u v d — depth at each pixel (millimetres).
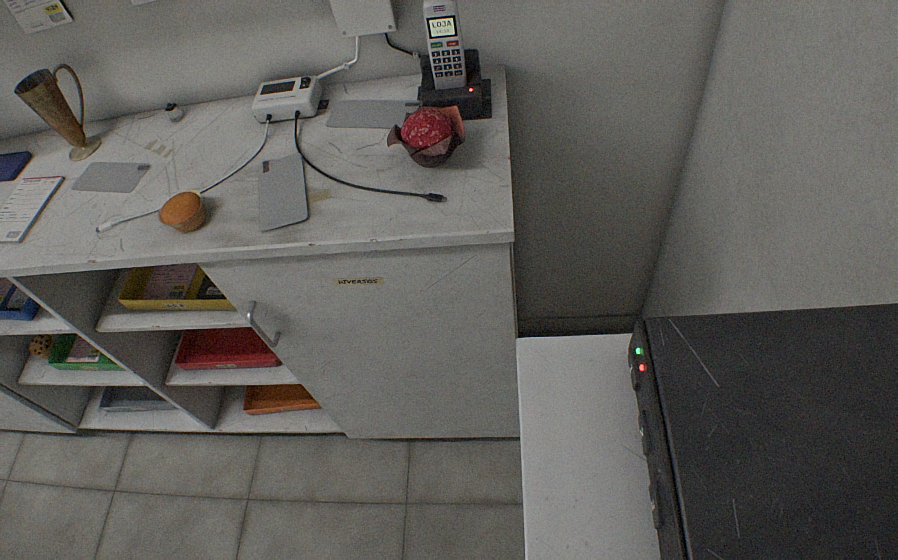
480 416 1213
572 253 1278
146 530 1404
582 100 922
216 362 1196
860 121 470
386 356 979
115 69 891
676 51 832
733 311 828
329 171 779
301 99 833
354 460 1442
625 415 359
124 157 889
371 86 889
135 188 832
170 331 1280
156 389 1215
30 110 963
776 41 618
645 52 838
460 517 1317
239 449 1509
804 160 583
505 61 866
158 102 951
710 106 866
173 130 910
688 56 838
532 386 382
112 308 1045
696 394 310
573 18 798
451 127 715
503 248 703
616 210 1149
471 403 1151
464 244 686
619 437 351
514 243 1255
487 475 1367
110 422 1501
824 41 514
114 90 928
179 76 905
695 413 303
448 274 756
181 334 1308
